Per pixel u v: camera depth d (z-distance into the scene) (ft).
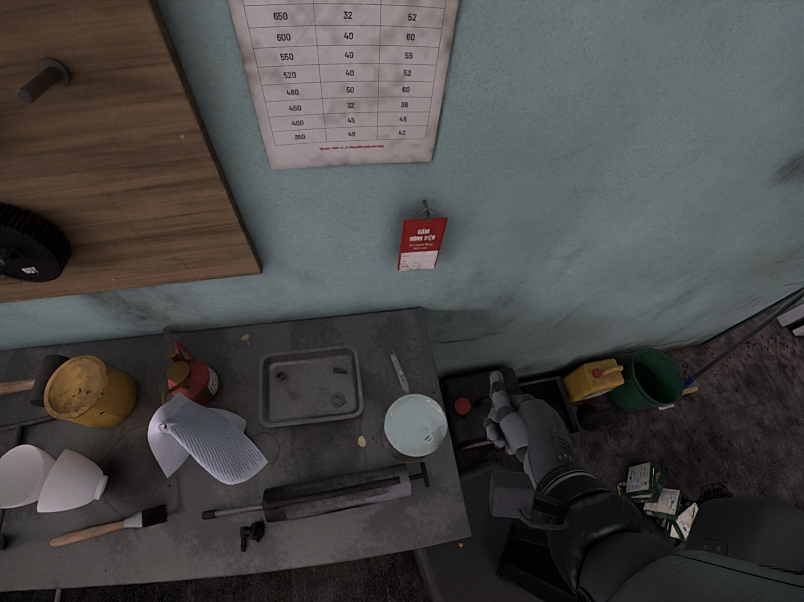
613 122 1.331
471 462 4.438
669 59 1.090
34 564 1.425
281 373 2.134
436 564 3.101
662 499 4.017
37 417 1.820
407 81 1.078
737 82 1.189
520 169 1.516
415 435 1.704
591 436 4.726
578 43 1.023
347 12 0.862
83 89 0.827
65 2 0.648
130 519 1.582
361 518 1.761
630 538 0.593
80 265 1.432
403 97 1.128
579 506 0.728
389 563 3.717
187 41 0.843
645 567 0.480
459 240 1.920
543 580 2.335
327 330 2.358
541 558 2.525
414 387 2.196
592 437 4.719
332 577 3.583
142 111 0.929
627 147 1.463
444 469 1.939
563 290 2.698
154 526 1.613
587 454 4.580
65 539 1.465
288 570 3.574
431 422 1.746
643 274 2.697
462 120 1.253
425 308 2.567
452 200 1.635
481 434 3.582
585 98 1.218
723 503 0.819
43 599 3.046
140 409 1.937
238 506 1.725
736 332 6.020
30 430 1.774
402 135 1.267
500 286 2.464
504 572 2.996
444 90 1.133
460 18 0.924
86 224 1.243
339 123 1.177
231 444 1.761
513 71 1.096
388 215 1.656
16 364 1.977
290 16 0.843
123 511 1.628
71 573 1.434
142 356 2.120
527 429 1.009
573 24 0.966
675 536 3.801
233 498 1.744
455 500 1.849
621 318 3.574
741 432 4.882
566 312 3.119
